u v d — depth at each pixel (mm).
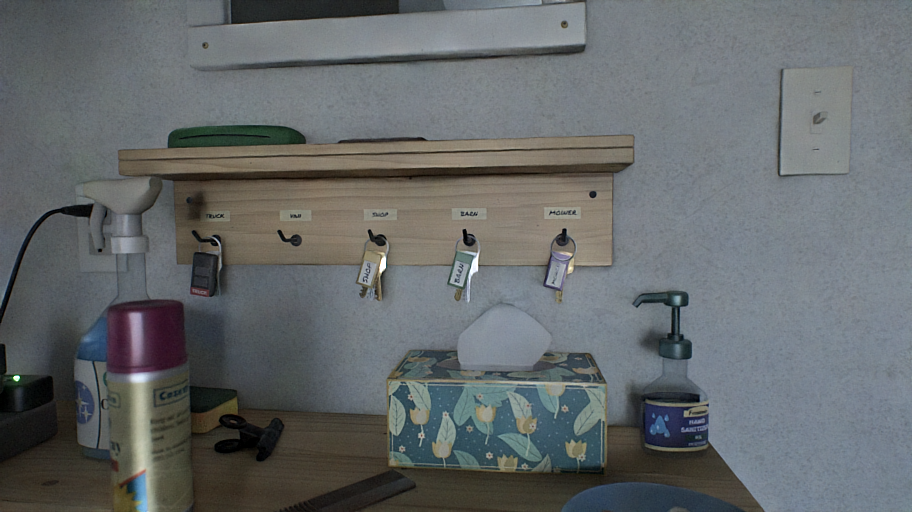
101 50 702
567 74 619
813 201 590
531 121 628
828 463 604
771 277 601
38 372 745
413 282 660
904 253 580
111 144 708
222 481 502
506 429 512
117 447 374
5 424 543
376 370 674
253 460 545
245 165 576
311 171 572
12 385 568
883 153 577
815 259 593
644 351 625
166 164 589
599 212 605
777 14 584
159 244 706
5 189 735
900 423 590
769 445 612
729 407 615
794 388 604
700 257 610
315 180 651
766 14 585
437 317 658
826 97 577
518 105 629
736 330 609
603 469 504
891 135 575
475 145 540
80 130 713
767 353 606
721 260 607
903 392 588
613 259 624
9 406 566
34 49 716
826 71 575
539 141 530
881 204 580
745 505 453
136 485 374
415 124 648
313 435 607
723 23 592
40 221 630
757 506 451
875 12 570
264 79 672
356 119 658
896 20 568
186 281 704
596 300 630
